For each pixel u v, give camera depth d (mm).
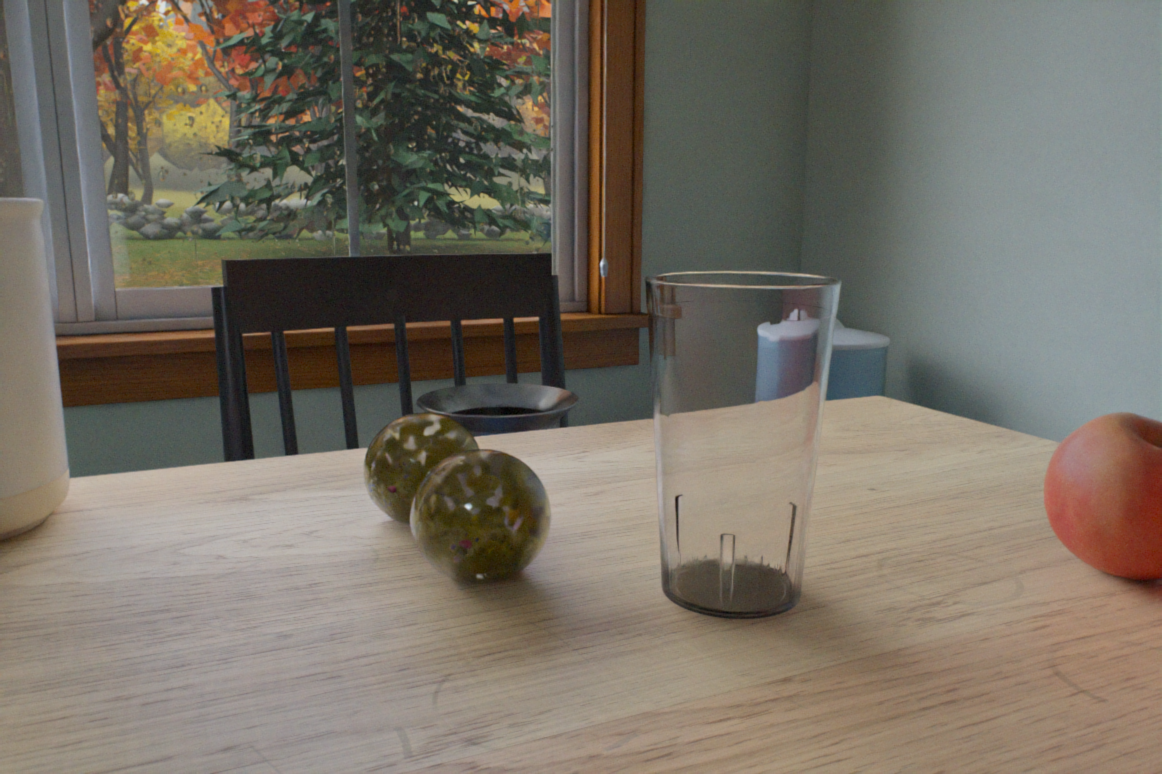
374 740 319
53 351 530
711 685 356
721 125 1642
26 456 504
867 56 1563
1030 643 392
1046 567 475
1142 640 395
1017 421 1342
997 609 425
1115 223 1183
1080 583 455
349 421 1014
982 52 1350
